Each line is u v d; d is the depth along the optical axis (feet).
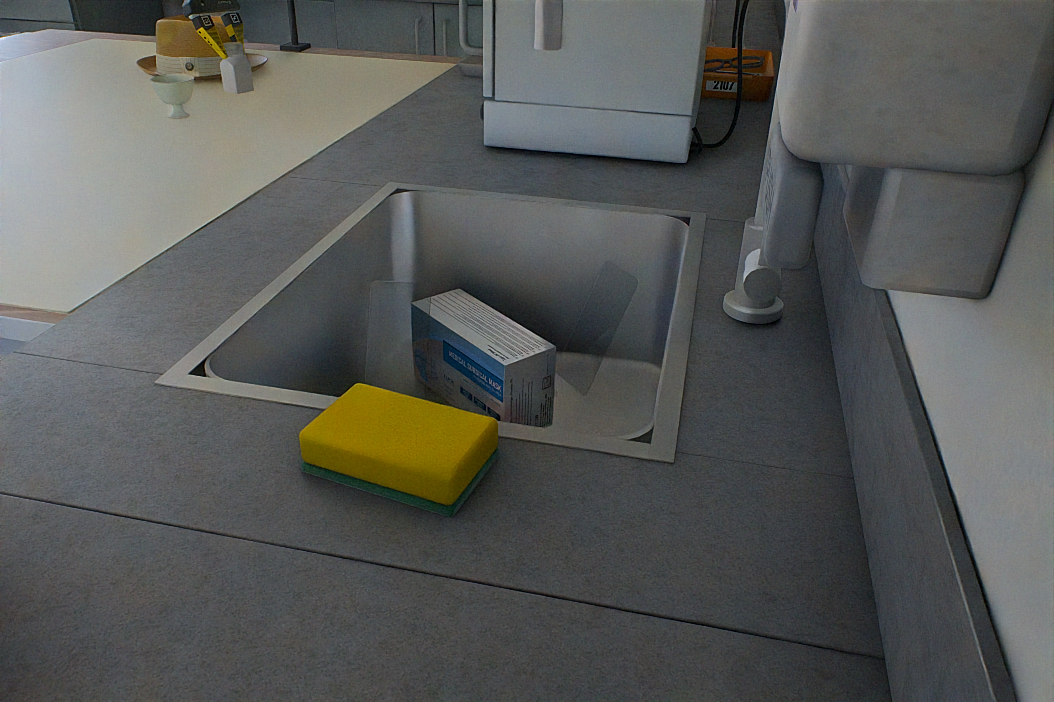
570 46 3.543
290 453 1.849
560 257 3.357
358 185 3.401
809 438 1.941
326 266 2.814
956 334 1.354
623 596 1.506
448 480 1.632
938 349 1.440
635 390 3.337
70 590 1.490
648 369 3.478
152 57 6.501
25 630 1.411
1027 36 1.024
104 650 1.379
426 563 1.567
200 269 2.670
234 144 4.756
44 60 6.601
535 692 1.327
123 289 2.535
